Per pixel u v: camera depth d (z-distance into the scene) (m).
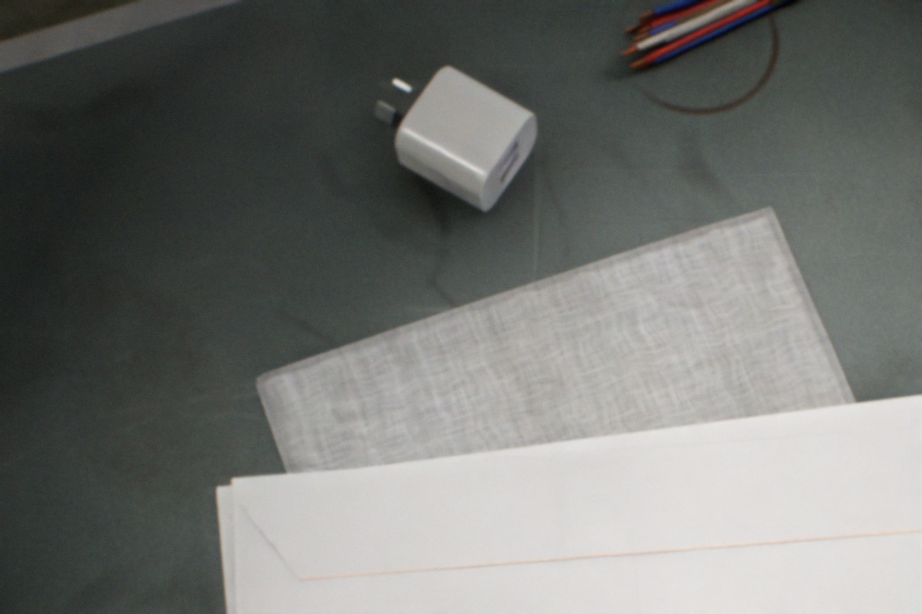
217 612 0.538
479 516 0.542
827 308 0.574
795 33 0.601
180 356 0.560
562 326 0.567
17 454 0.549
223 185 0.577
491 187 0.564
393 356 0.562
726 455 0.550
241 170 0.579
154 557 0.542
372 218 0.576
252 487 0.541
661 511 0.545
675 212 0.581
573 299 0.570
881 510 0.548
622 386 0.562
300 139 0.583
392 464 0.549
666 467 0.548
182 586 0.540
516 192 0.581
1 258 0.567
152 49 0.589
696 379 0.564
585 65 0.595
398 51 0.593
